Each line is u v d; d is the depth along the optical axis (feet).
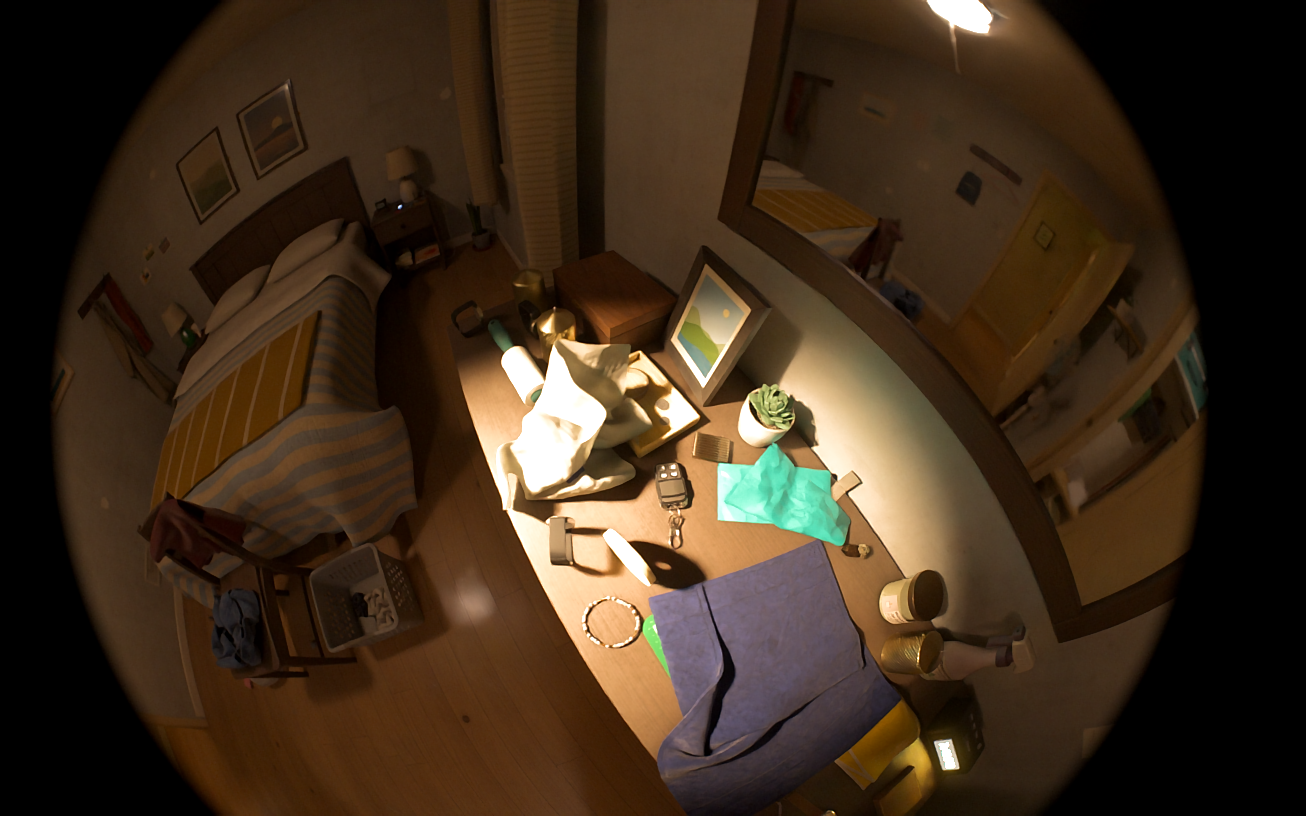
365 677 2.436
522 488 1.499
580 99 2.000
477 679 2.777
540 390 1.662
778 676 1.013
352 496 2.738
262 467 1.945
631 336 1.882
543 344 1.800
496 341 1.892
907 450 1.138
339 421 2.529
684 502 1.477
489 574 3.547
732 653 1.096
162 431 2.329
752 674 1.036
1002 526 0.704
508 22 1.064
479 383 1.829
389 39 2.456
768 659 1.070
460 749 2.168
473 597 3.358
